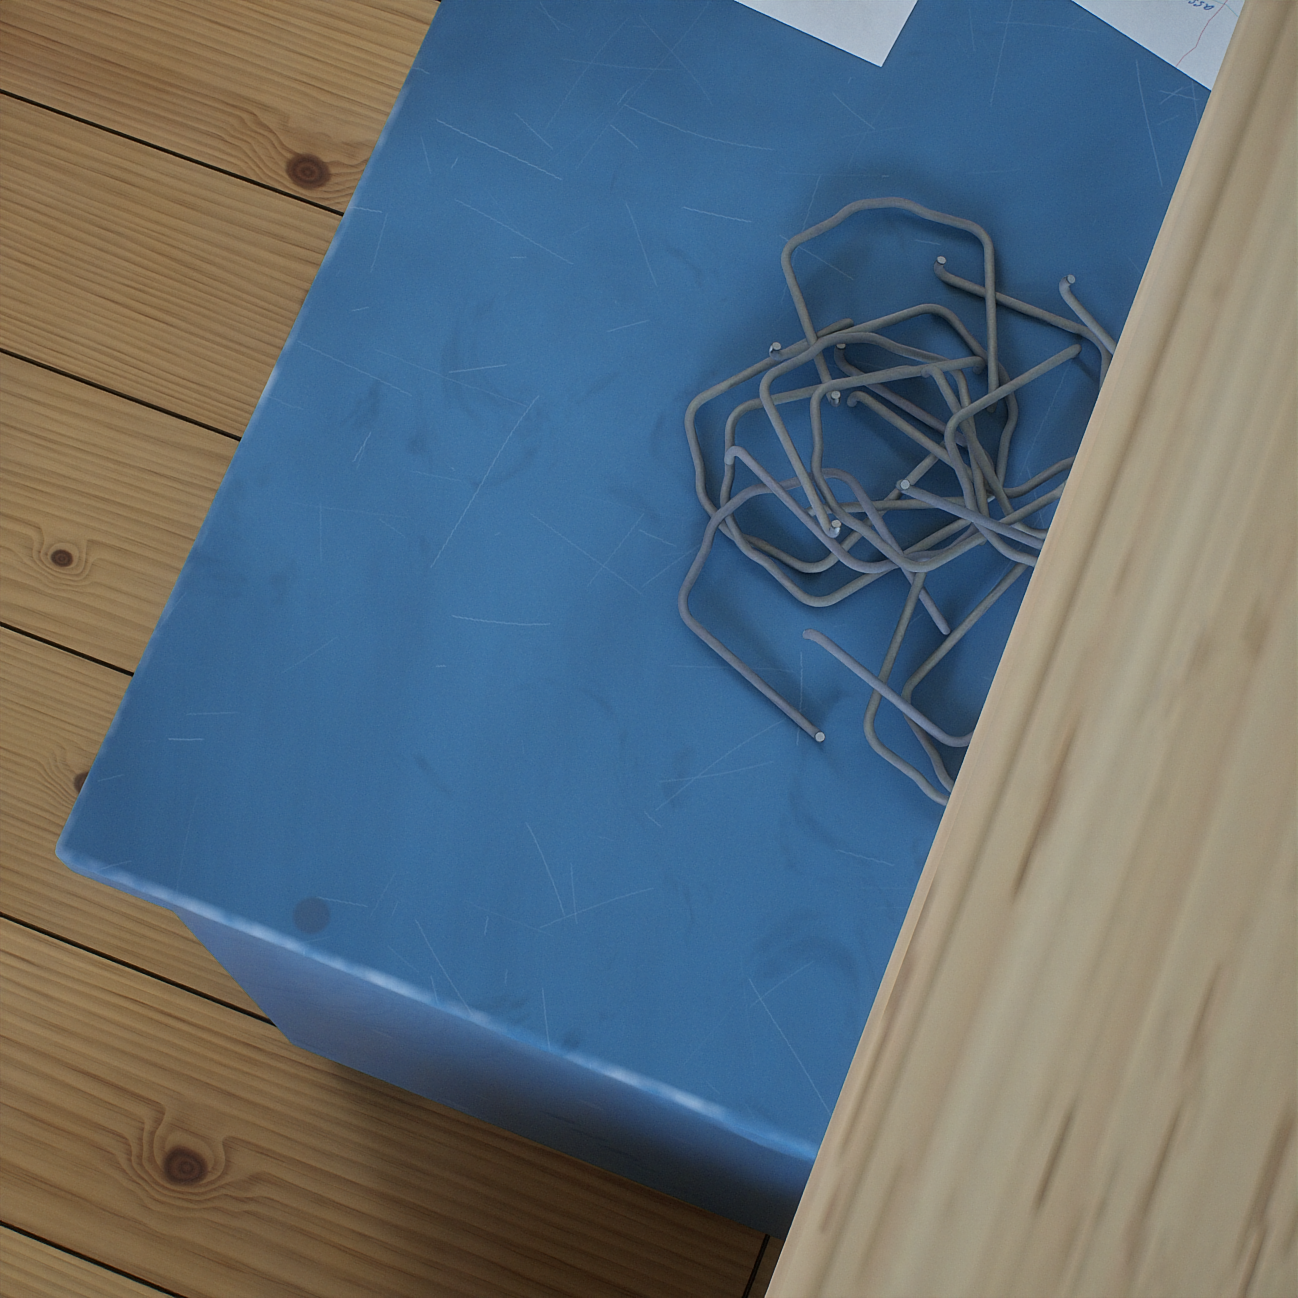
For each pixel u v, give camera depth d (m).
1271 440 0.146
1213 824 0.141
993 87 0.859
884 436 0.828
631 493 0.824
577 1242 1.197
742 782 0.799
